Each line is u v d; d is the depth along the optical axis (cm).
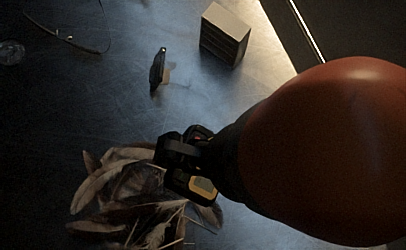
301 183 44.4
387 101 43.1
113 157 100.6
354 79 43.6
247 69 105.2
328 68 45.7
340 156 42.4
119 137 101.5
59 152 100.4
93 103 102.7
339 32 206.1
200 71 104.8
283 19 206.5
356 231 44.6
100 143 101.1
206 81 104.4
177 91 103.8
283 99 47.1
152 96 103.4
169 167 74.6
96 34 105.7
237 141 55.8
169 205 97.0
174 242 96.1
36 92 102.8
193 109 103.1
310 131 43.7
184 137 76.5
